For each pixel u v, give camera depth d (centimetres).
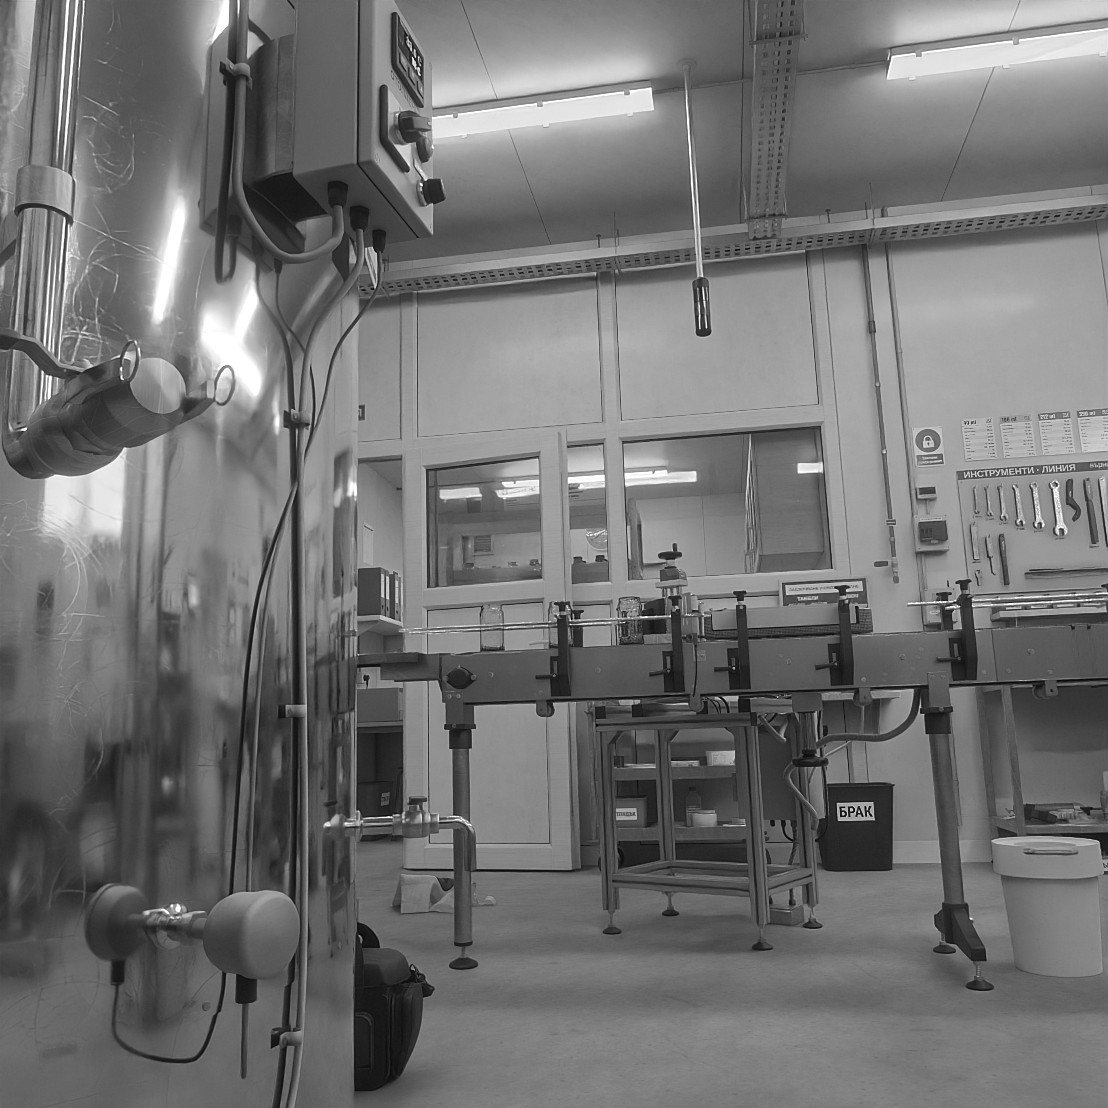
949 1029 200.6
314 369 109.2
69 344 80.3
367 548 717.6
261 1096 88.6
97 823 76.8
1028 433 475.5
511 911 356.8
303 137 100.3
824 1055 187.2
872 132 442.9
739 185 482.9
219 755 87.8
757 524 502.3
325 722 106.3
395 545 781.4
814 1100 164.5
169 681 83.8
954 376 486.6
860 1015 212.7
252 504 95.3
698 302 373.5
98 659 78.7
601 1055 191.6
